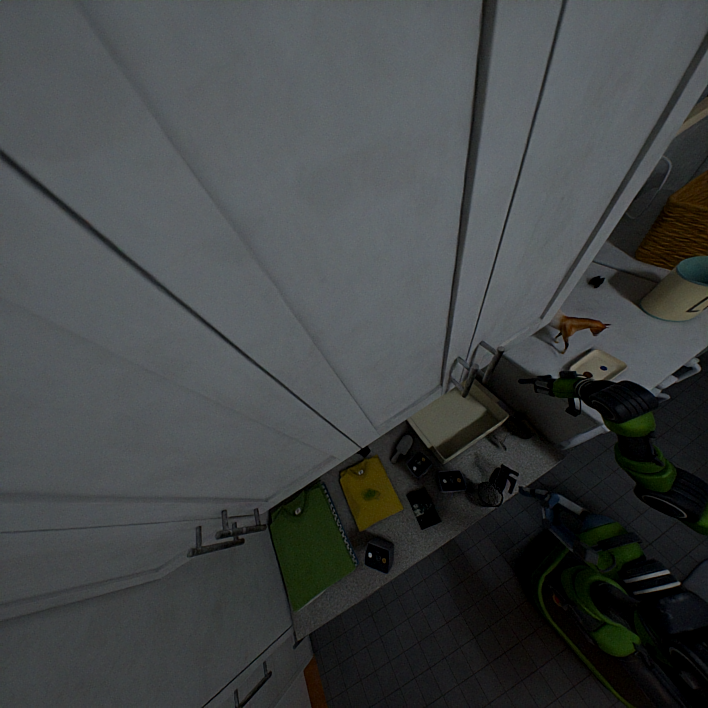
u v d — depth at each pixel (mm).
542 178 203
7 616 301
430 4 103
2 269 92
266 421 263
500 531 1310
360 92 113
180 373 167
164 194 101
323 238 156
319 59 99
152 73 83
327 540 801
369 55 106
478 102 139
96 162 86
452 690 1041
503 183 186
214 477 312
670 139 257
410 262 208
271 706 917
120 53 77
